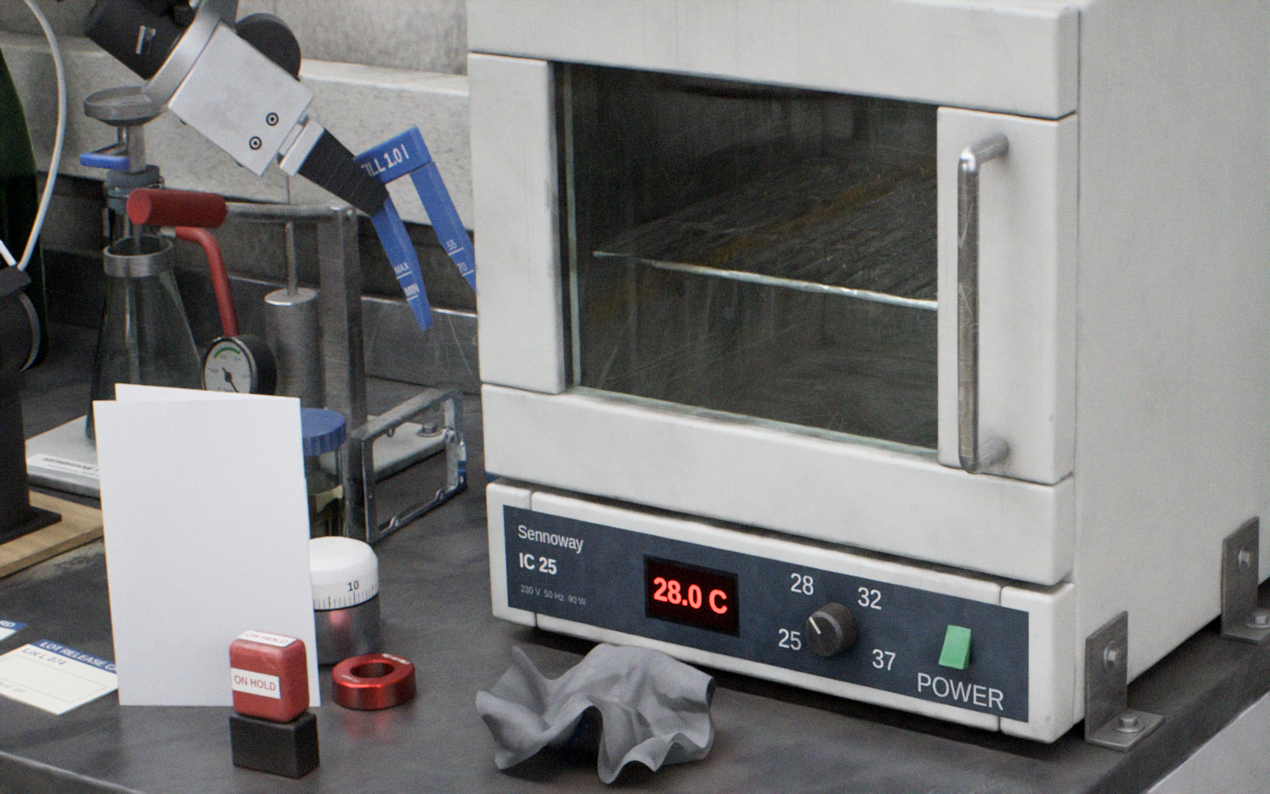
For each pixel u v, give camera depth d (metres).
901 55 1.758
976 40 1.732
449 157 2.393
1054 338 1.770
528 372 1.953
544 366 1.946
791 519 1.893
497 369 1.964
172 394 1.892
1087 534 1.847
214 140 2.025
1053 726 1.853
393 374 2.528
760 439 1.885
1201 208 1.906
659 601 1.958
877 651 1.892
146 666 1.930
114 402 1.870
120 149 2.291
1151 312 1.870
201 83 2.011
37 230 2.147
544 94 1.883
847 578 1.886
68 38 2.597
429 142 2.398
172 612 1.917
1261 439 2.045
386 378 2.534
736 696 1.953
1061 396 1.788
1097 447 1.839
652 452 1.927
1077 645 1.863
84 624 2.061
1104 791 1.857
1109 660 1.889
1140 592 1.924
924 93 1.758
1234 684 1.998
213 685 1.934
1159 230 1.861
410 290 2.115
